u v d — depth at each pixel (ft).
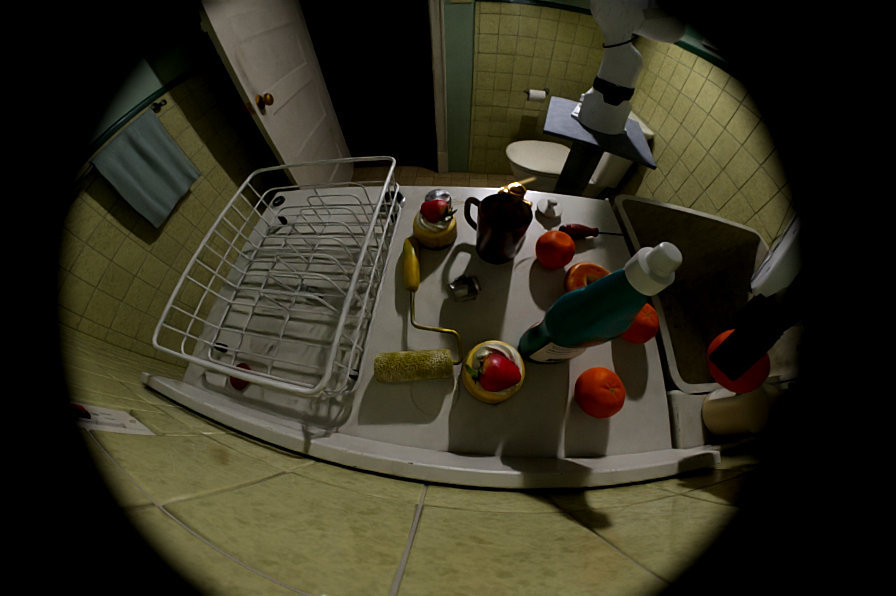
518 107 4.307
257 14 1.949
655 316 0.864
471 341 1.053
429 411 0.927
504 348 0.874
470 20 2.960
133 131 1.411
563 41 2.953
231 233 3.414
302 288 1.243
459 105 4.489
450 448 0.855
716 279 1.772
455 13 2.878
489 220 1.218
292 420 0.929
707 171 1.857
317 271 1.298
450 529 0.354
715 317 1.758
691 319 2.002
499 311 1.111
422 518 0.390
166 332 2.386
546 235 1.119
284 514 0.301
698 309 1.996
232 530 0.209
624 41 1.103
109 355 1.005
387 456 0.652
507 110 4.412
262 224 1.546
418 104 6.382
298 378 1.018
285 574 0.168
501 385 0.769
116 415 0.360
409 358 0.916
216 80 2.370
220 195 3.074
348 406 0.952
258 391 0.994
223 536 0.189
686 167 2.182
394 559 0.247
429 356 0.916
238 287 1.194
